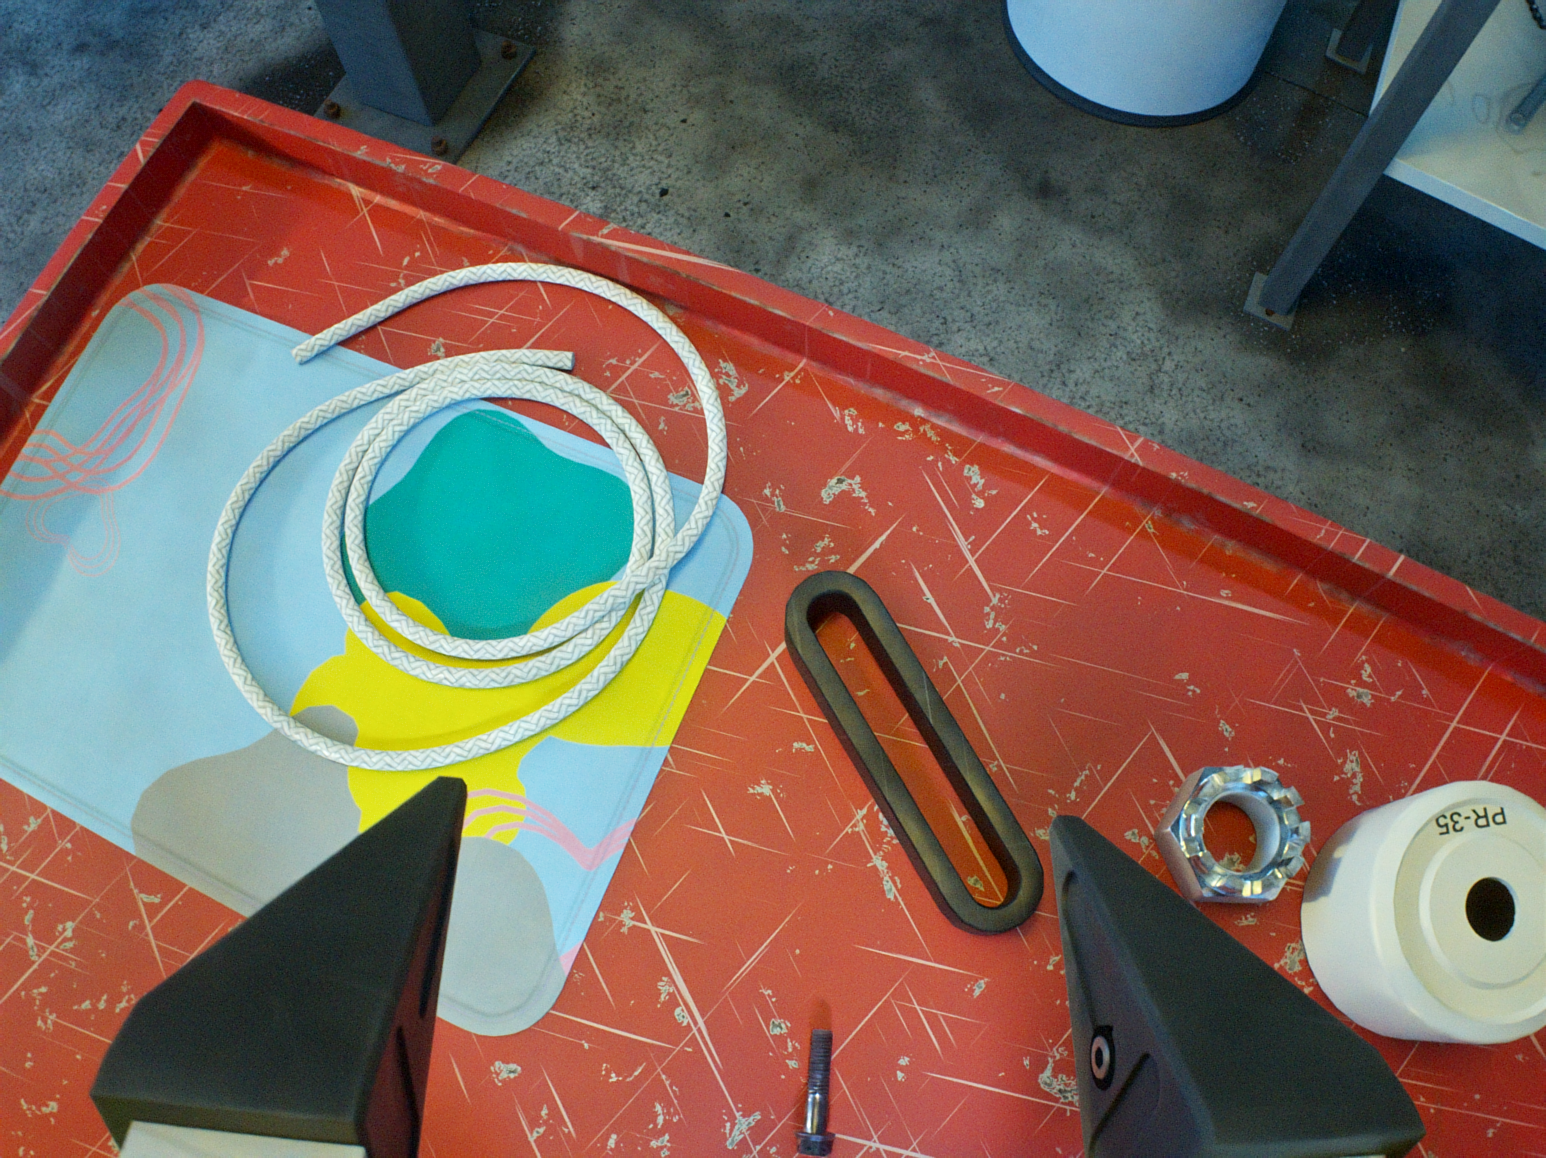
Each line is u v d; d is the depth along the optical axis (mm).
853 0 1480
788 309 458
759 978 410
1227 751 435
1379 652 446
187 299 491
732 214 1373
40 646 443
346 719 435
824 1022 406
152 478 465
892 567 456
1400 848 362
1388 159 1047
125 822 422
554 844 422
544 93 1431
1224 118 1427
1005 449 471
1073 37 1337
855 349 458
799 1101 398
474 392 470
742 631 448
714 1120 396
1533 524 1261
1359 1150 112
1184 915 144
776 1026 405
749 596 453
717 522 459
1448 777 431
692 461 469
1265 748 435
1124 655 446
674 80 1436
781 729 437
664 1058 402
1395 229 1380
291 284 495
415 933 125
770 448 471
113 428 473
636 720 436
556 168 1395
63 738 432
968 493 466
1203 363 1317
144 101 1441
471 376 471
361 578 445
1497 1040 345
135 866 420
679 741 436
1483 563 1246
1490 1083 396
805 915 417
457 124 1403
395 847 138
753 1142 393
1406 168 1054
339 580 445
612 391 479
